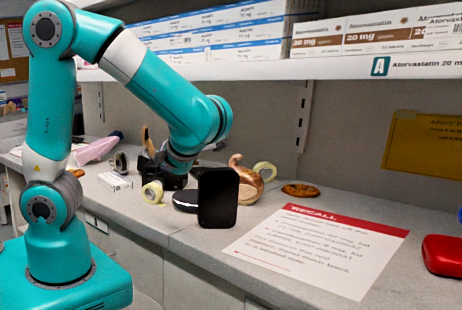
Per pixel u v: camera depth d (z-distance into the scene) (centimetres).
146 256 87.4
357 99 79.0
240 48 82.6
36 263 66.2
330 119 84.6
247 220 77.2
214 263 66.0
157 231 77.7
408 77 53.2
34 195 61.6
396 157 75.8
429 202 73.3
